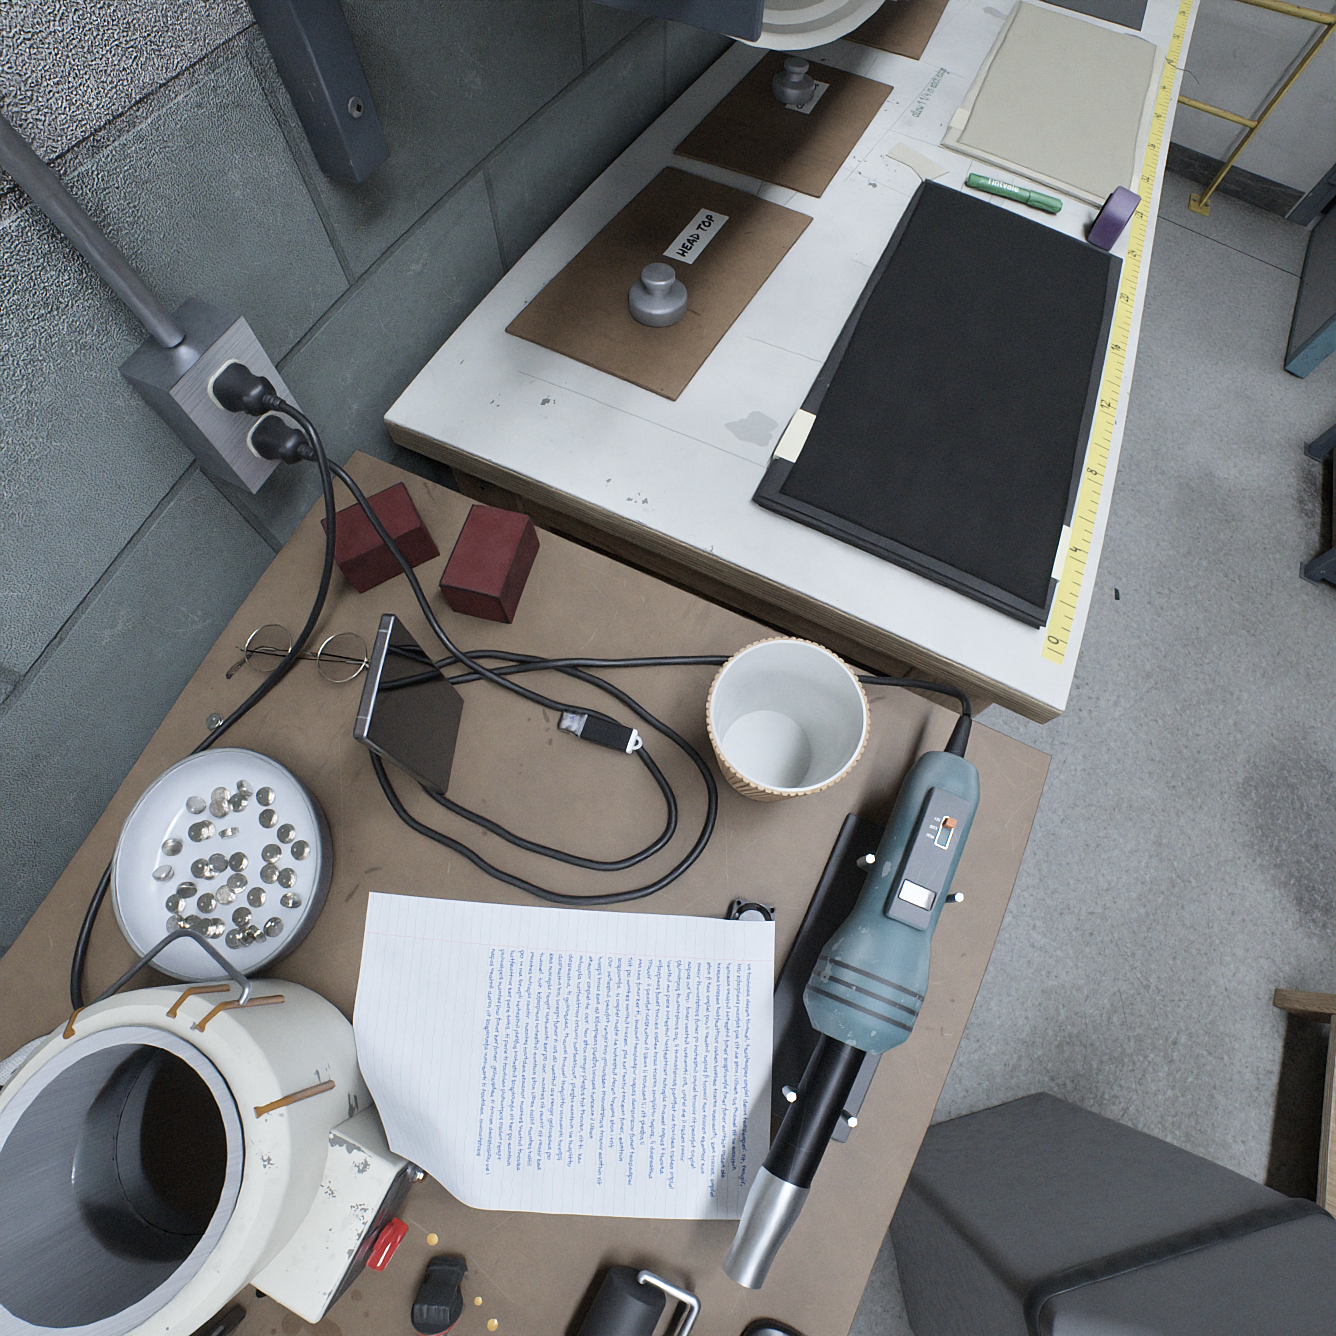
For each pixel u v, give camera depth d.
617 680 0.570
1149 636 1.620
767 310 0.730
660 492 0.637
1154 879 1.401
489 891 0.505
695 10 0.300
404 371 0.689
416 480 0.632
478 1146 0.437
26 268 0.332
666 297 0.690
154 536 0.484
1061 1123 1.047
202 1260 0.288
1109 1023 1.288
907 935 0.422
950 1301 0.856
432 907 0.497
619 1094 0.456
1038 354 0.709
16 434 0.361
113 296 0.379
